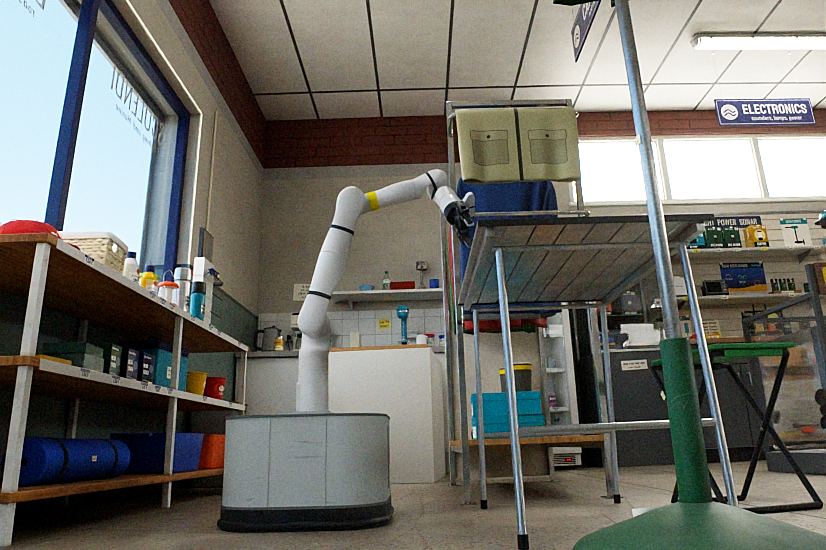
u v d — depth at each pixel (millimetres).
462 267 2676
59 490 1527
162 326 2603
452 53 4762
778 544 745
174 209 3689
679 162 5595
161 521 1791
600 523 1494
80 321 2409
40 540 1419
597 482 2890
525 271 1744
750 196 5496
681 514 846
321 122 5650
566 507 1882
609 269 1750
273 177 5494
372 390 3498
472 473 3137
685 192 5509
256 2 4133
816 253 5179
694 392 920
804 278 5169
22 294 2020
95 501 2469
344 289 5194
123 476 2148
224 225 4339
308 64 4842
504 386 3079
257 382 4418
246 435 1598
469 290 1865
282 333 5081
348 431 1601
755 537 763
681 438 905
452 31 4503
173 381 2340
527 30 4511
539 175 2330
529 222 1359
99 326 2573
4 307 1965
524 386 2920
